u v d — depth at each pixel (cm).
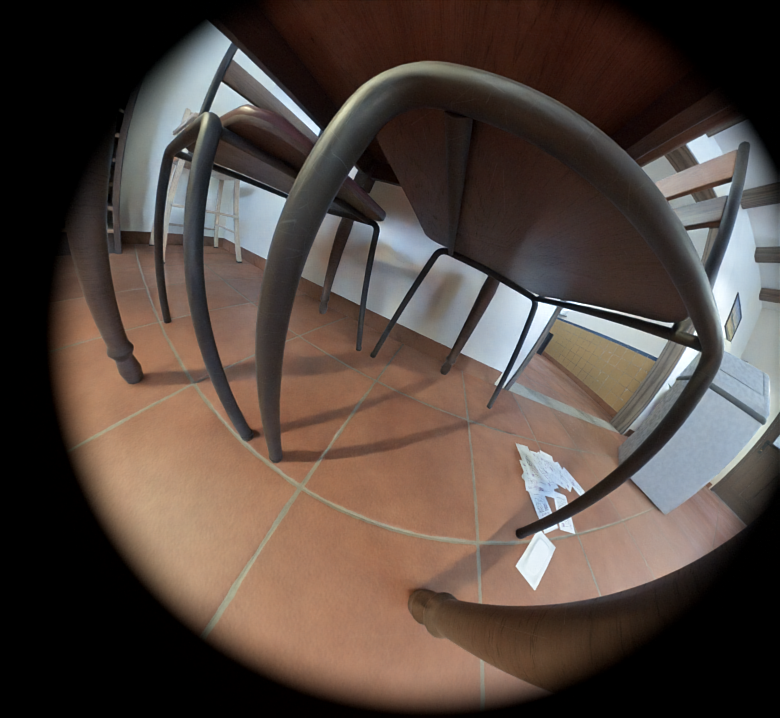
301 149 10.5
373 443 28.6
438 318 72.1
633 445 41.9
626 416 82.8
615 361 139.0
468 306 68.8
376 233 43.0
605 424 88.1
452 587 8.8
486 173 8.9
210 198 47.0
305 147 10.7
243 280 54.2
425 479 25.5
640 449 8.3
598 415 101.7
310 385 33.2
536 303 43.5
